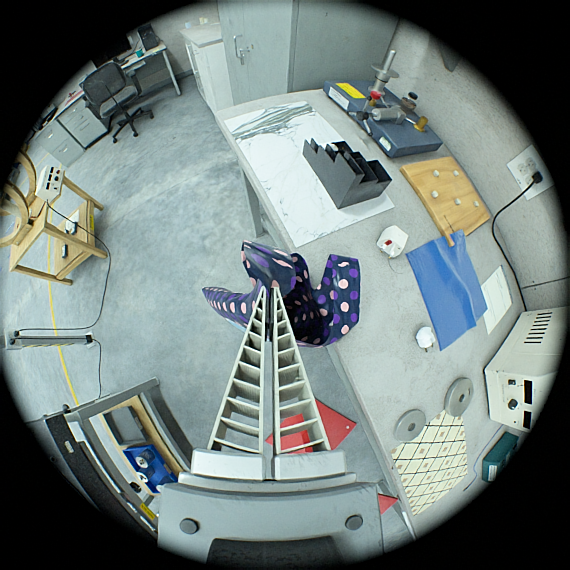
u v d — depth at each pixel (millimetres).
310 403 85
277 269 163
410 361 360
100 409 581
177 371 1176
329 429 1116
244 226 1362
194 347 1211
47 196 630
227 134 454
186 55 1473
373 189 371
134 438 859
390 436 328
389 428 332
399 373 356
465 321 374
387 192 430
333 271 355
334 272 354
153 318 1234
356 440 1108
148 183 1429
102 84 786
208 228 1355
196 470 51
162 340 1210
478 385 345
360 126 475
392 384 351
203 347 1213
